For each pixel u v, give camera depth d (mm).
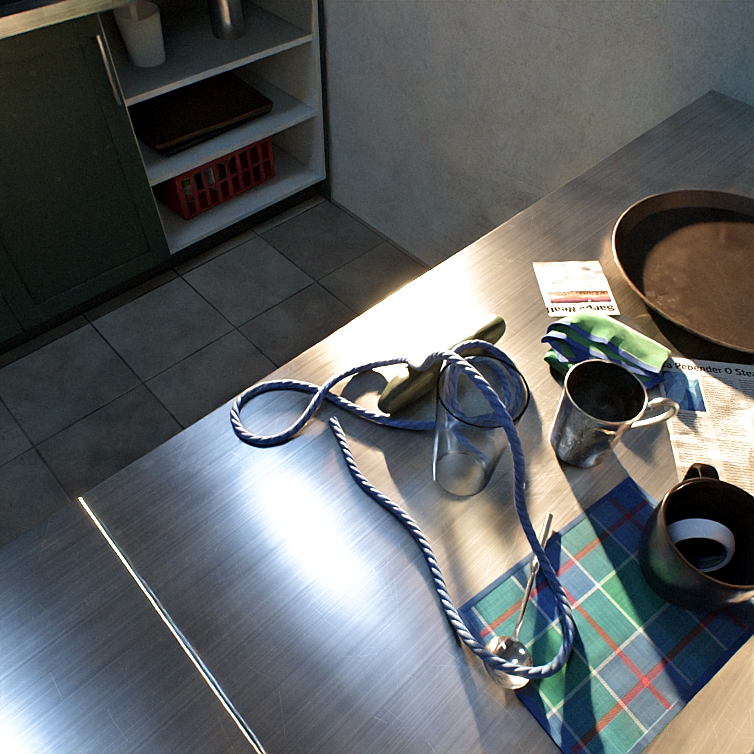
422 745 490
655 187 981
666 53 1242
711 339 747
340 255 2224
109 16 1978
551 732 495
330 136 2228
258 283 2121
